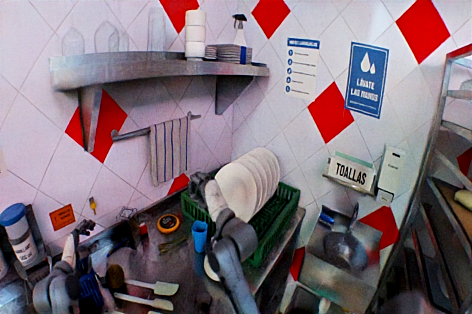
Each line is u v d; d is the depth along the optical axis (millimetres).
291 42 1015
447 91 515
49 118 509
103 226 768
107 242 774
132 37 702
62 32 478
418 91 651
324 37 896
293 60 1033
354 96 864
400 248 756
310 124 1057
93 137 580
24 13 360
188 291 661
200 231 849
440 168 633
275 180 1045
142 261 742
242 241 489
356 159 849
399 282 702
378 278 698
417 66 631
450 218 389
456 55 415
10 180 421
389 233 854
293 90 1075
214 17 1039
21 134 436
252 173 978
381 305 812
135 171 865
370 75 788
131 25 683
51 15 432
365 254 844
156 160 864
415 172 722
